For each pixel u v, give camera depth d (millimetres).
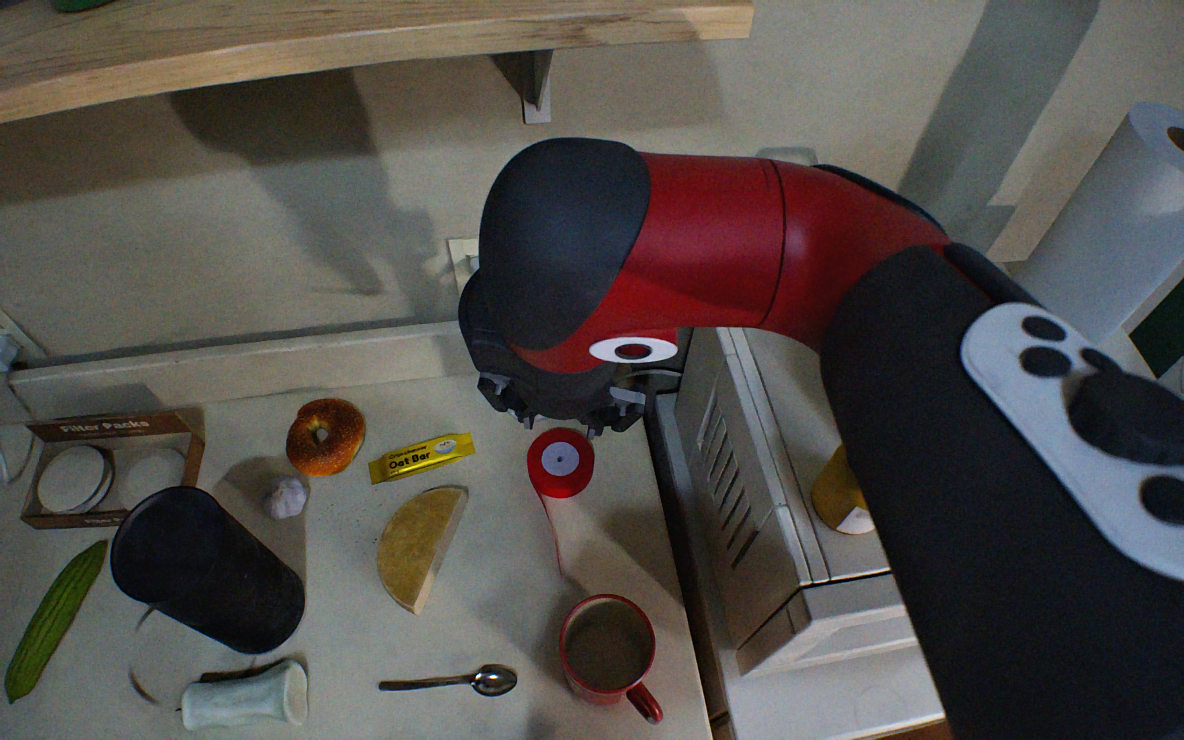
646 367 948
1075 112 648
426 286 749
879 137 654
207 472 760
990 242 814
